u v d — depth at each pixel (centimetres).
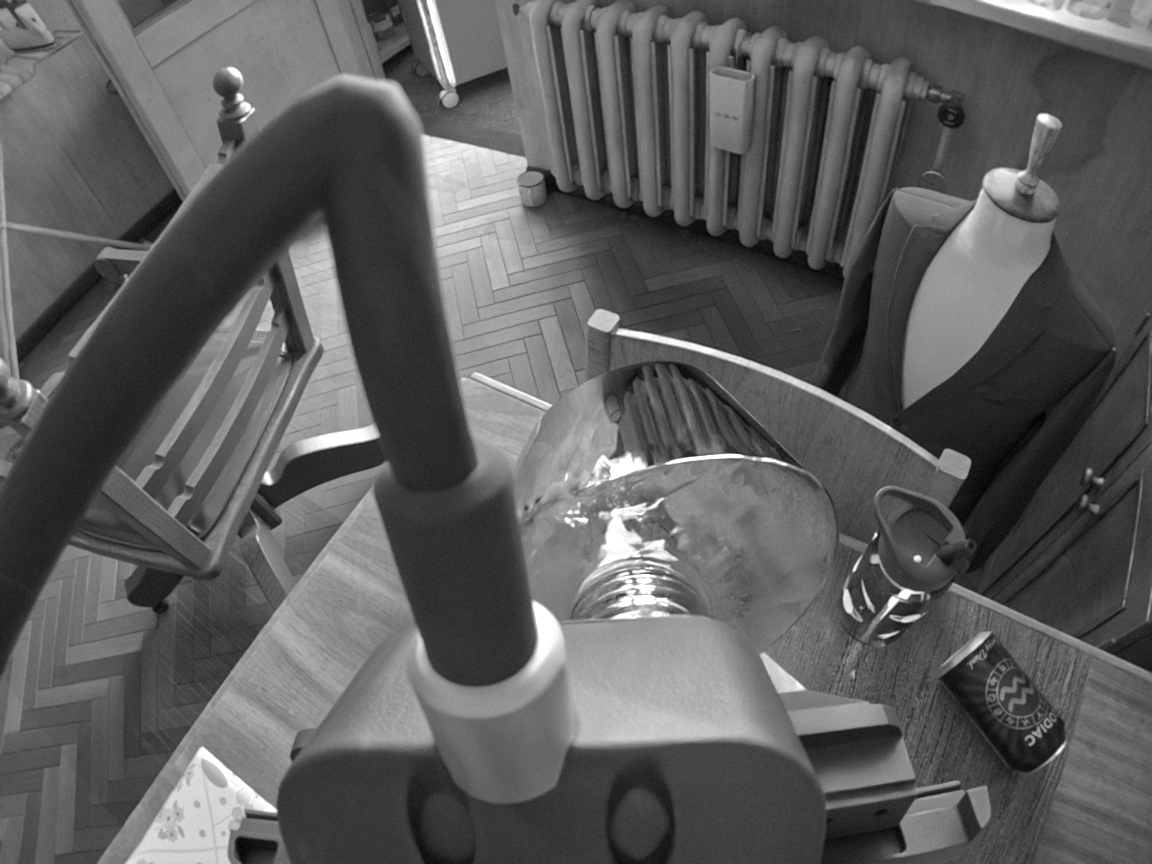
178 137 179.6
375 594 62.9
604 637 6.8
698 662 6.1
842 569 59.2
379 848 5.0
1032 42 103.4
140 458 107.1
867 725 12.4
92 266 218.9
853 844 12.9
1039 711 44.4
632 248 194.1
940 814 12.7
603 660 6.3
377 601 62.5
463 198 216.5
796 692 14.8
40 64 171.3
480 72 244.9
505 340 179.7
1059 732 43.2
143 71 159.2
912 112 130.9
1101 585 66.8
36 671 139.3
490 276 194.0
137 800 121.3
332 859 5.1
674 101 144.1
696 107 152.6
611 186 178.3
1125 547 64.1
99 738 129.2
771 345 169.5
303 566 149.5
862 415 57.9
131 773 124.5
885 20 117.7
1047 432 72.0
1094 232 124.5
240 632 141.8
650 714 5.2
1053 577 84.5
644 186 170.0
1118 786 44.6
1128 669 49.7
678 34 130.1
